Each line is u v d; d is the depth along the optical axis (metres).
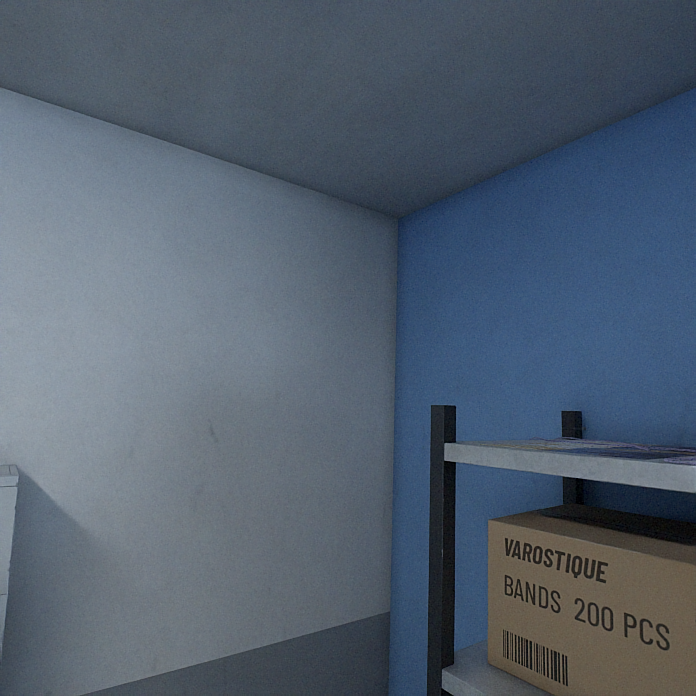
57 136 1.037
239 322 1.250
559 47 0.833
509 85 0.936
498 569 0.754
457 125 1.074
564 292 1.102
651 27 0.780
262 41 0.843
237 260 1.261
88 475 1.021
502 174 1.277
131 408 1.082
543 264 1.153
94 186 1.073
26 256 0.987
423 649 1.337
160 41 0.848
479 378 1.274
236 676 1.169
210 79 0.946
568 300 1.092
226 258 1.244
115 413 1.062
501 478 1.189
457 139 1.130
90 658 0.994
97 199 1.075
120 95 1.002
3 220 0.968
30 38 0.846
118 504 1.050
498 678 0.710
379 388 1.505
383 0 0.750
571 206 1.108
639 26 0.780
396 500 1.485
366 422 1.464
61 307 1.017
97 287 1.061
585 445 0.793
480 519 1.228
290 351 1.331
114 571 1.034
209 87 0.970
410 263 1.539
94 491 1.025
